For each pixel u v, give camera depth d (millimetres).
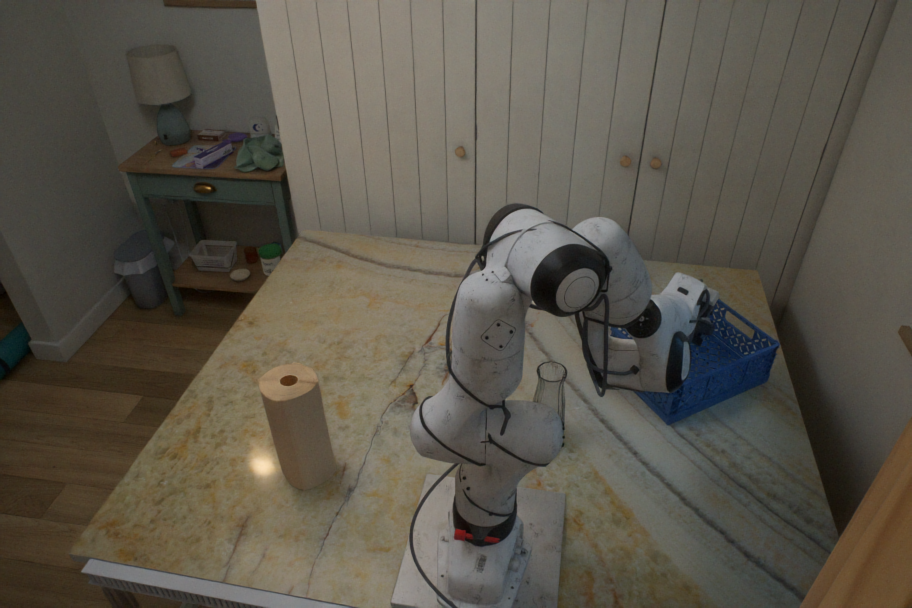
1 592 2018
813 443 1979
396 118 2117
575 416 1611
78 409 2636
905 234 1563
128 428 2552
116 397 2688
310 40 2008
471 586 1185
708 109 1944
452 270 2123
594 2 1818
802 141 1956
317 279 2091
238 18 2604
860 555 250
